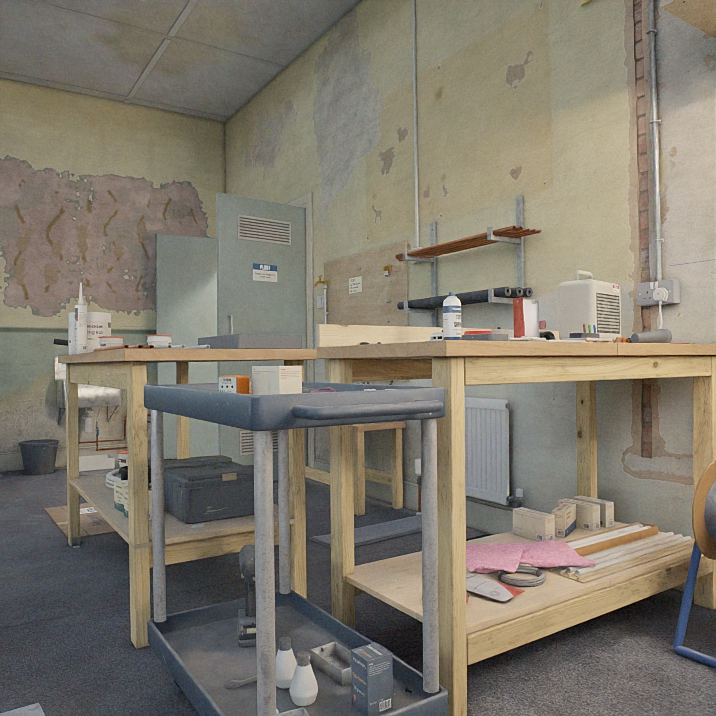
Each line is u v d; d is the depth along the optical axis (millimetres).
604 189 2551
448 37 3346
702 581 2112
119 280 5545
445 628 1466
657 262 2330
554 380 1646
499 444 2971
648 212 2388
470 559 1982
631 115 2442
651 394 2384
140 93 5402
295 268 4632
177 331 5607
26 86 5143
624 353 1783
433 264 3433
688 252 2257
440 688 1259
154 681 1661
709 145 2186
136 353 1828
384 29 3843
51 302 5239
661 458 2350
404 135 3680
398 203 3734
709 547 1809
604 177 2550
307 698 1259
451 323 1901
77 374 2750
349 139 4189
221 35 4461
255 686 1360
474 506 3178
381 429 3547
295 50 4700
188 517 2077
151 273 5700
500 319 3046
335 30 4336
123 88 5294
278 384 1218
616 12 2489
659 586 1905
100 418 5444
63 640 1910
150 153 5704
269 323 4486
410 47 3626
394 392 1174
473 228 3199
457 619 1452
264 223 4465
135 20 4235
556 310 2762
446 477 1462
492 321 3091
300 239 4663
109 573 2538
